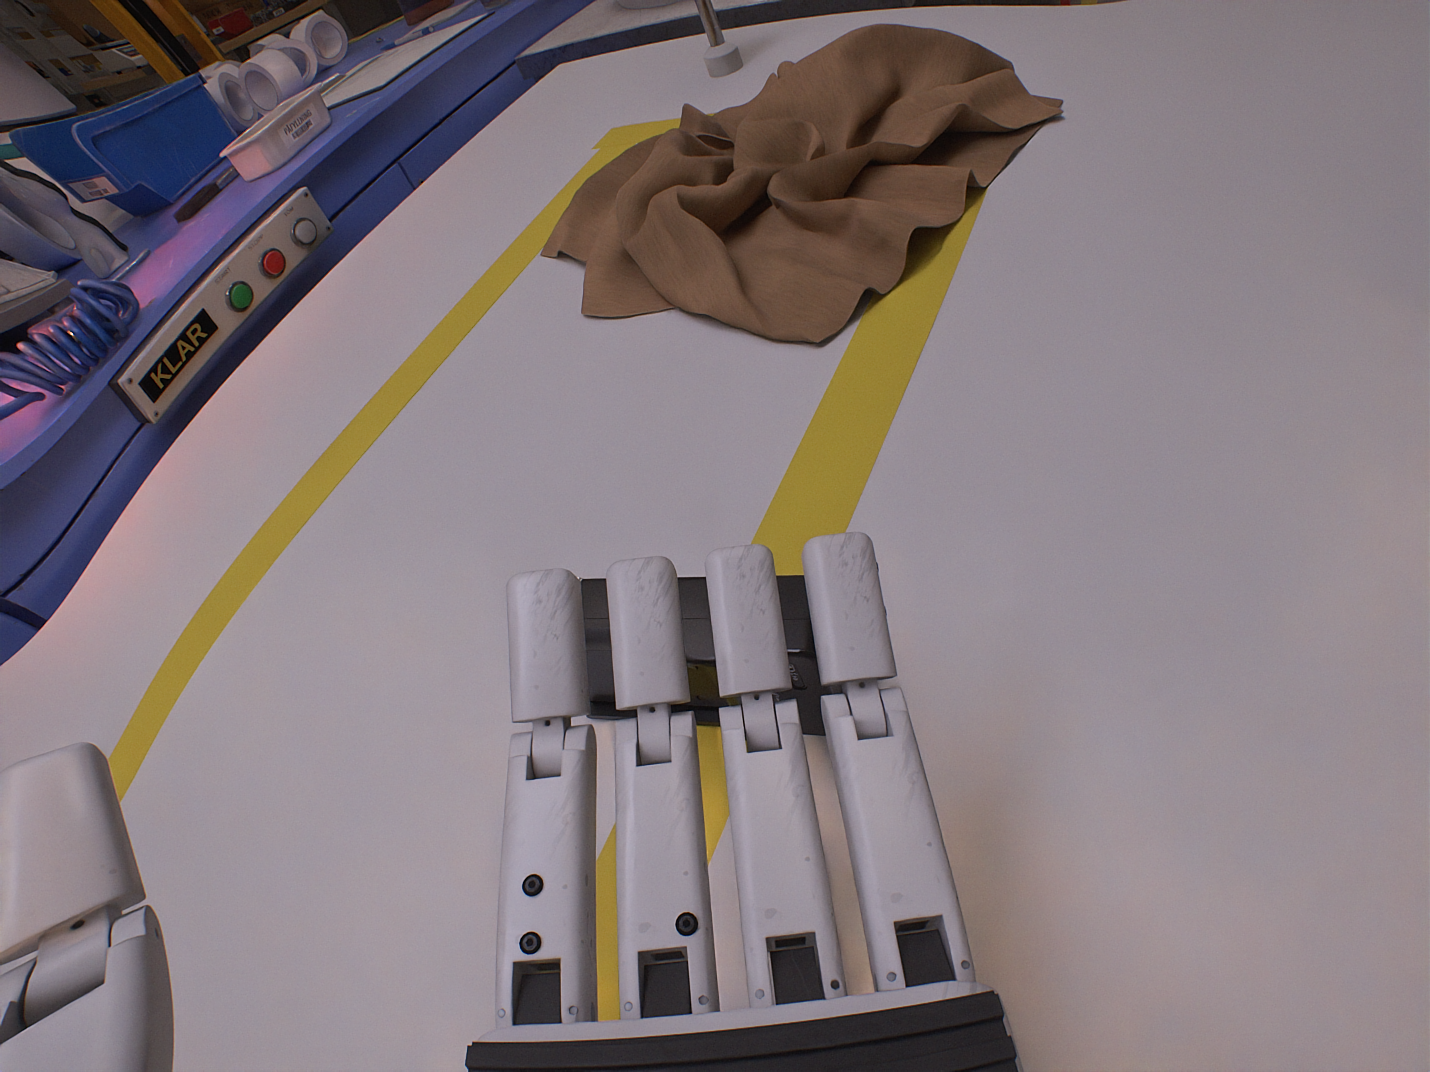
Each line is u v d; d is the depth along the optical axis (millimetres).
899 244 335
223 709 309
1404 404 221
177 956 237
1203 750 185
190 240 727
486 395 393
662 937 118
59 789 108
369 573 333
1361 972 144
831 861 199
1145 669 203
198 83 961
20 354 734
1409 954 145
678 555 282
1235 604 205
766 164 424
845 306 334
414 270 525
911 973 113
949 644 226
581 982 116
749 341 351
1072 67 435
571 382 377
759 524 279
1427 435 212
